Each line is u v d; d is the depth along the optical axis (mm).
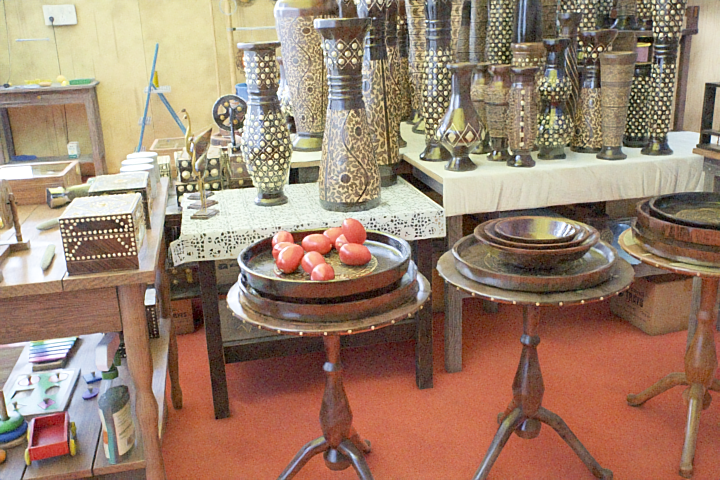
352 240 1643
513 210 3233
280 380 2472
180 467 2008
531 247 1644
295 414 2255
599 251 1828
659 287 2643
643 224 1858
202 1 5845
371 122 2429
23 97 5368
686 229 1728
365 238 1661
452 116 2258
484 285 1670
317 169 2628
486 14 3118
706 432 2076
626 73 2298
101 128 5852
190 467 2006
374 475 1940
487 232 1747
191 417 2261
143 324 1409
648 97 2516
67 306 1372
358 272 1599
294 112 2770
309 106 2719
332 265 1651
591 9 2722
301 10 2574
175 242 2015
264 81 2186
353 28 2046
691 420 1928
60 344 2009
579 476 1903
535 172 2287
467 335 2762
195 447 2100
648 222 1829
